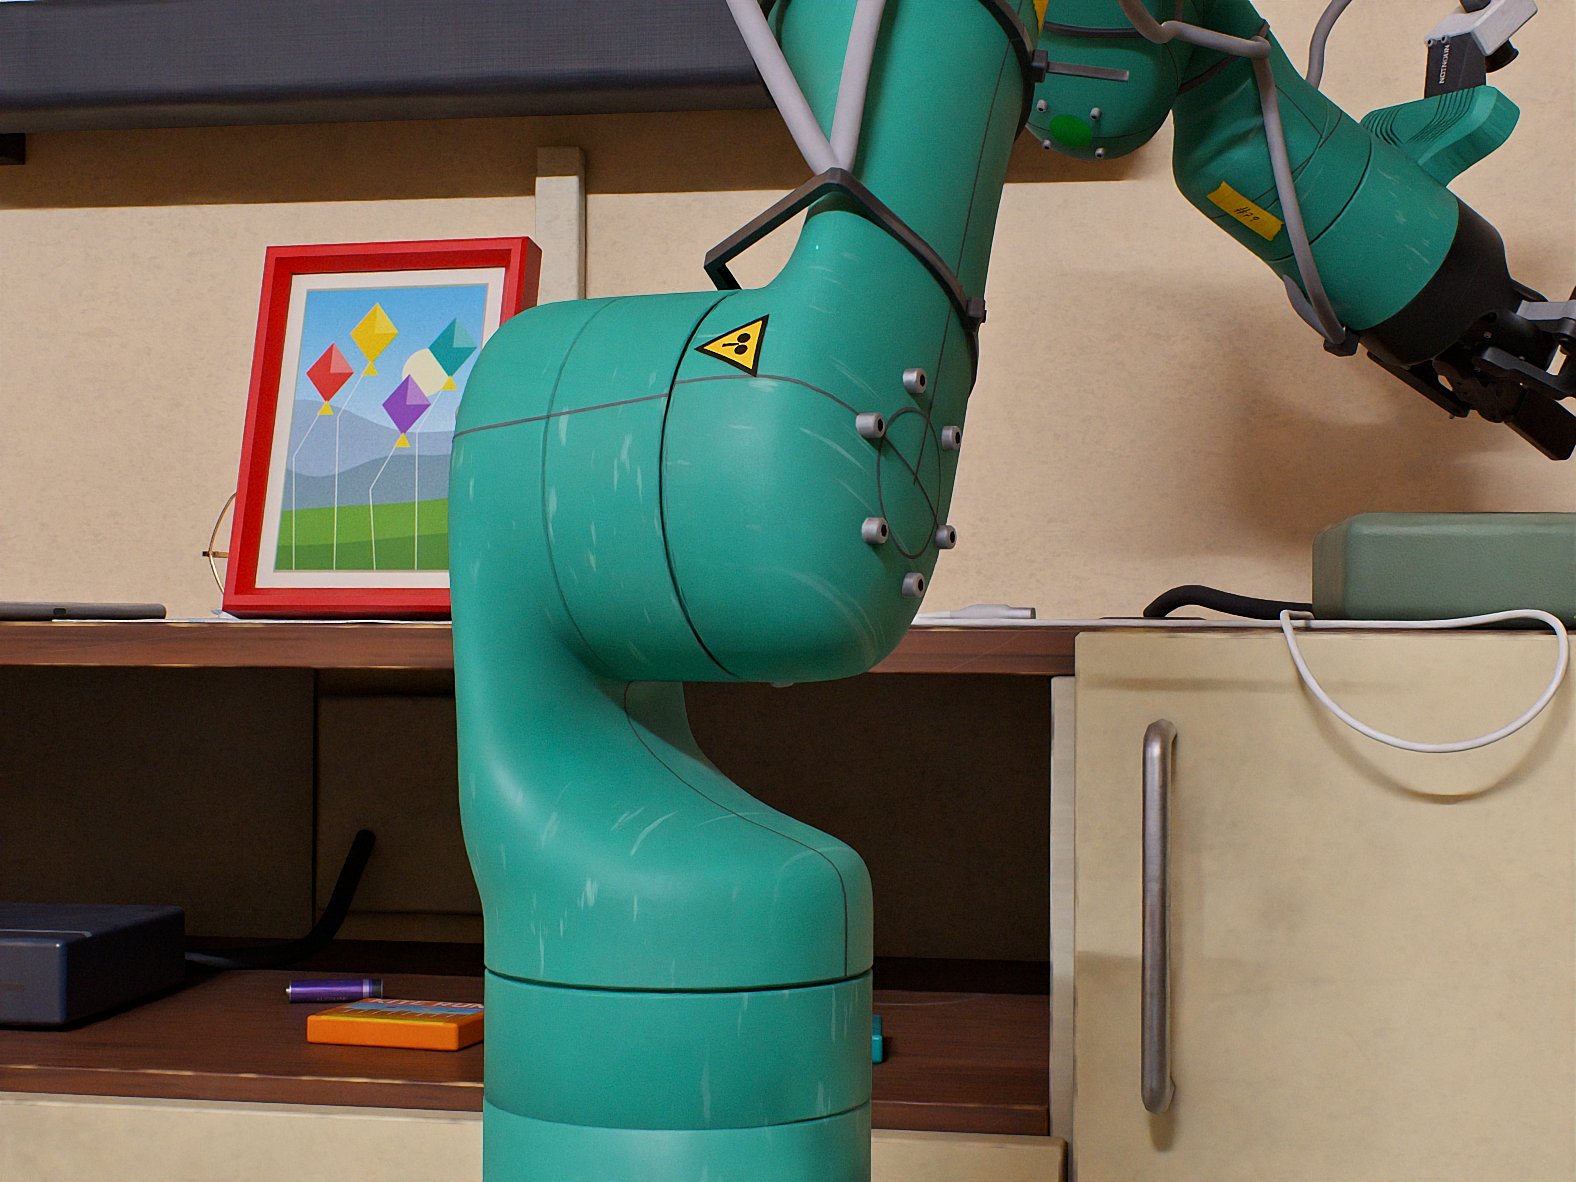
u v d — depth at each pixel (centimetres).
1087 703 96.8
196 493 151.6
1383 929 94.7
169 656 105.9
